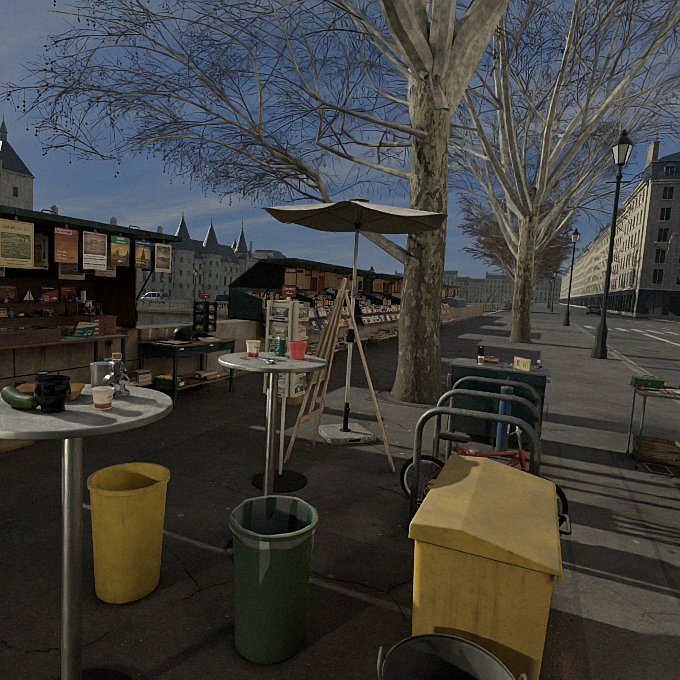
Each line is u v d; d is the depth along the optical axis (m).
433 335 6.671
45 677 1.789
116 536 2.152
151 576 2.278
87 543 2.694
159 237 4.950
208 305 6.428
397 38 6.194
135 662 1.883
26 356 4.520
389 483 3.790
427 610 1.787
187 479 3.638
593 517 3.402
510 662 1.685
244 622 1.903
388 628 2.157
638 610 2.390
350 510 3.287
